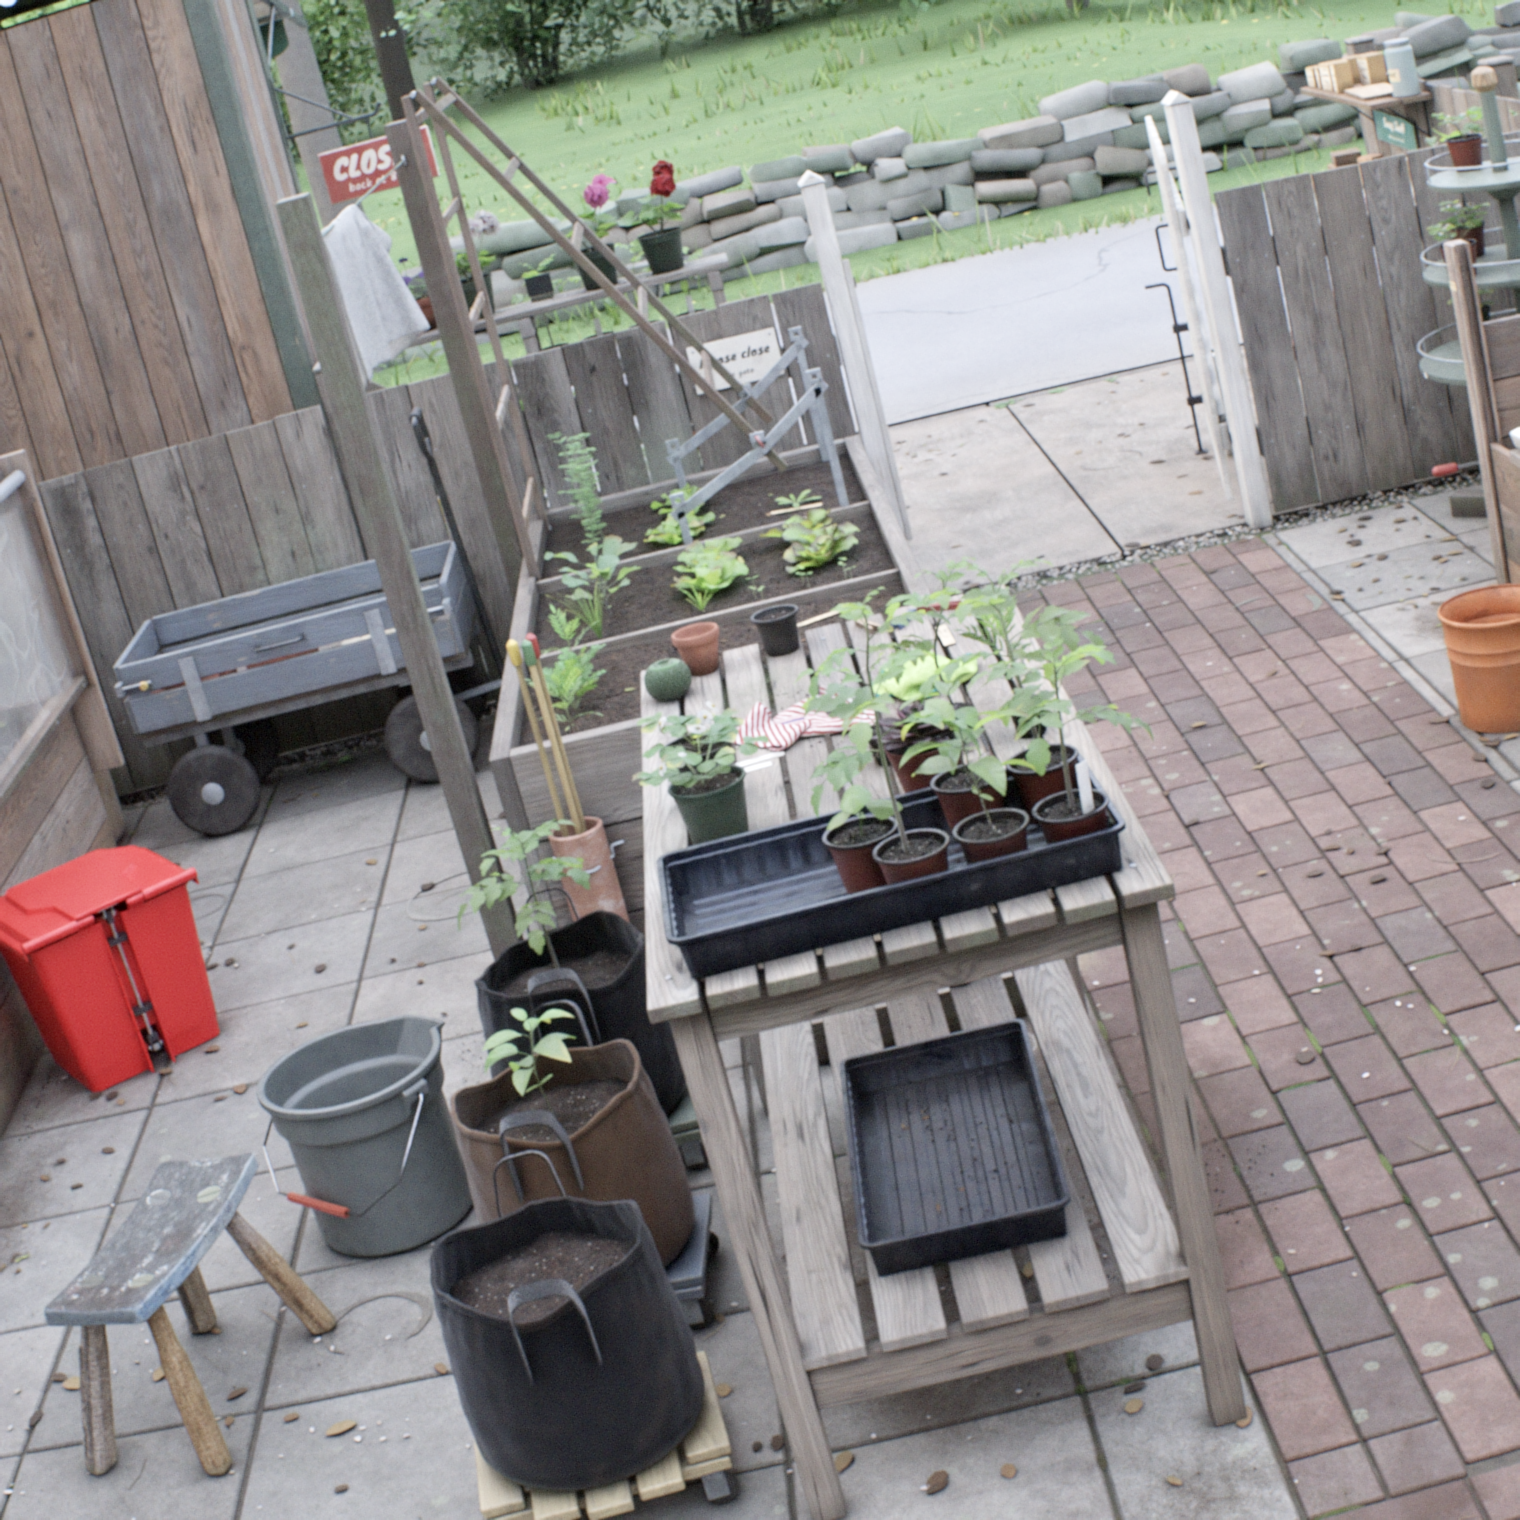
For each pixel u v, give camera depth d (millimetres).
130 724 6624
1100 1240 3483
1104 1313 2937
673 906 2845
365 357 4550
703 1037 2773
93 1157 4560
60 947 4722
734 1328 3499
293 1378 3635
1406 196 6312
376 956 5205
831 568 5309
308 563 6502
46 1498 3441
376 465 4305
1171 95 6255
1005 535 7150
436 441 6412
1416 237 6350
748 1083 4250
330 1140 3846
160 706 6064
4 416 6485
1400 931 4164
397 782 6313
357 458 4299
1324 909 4323
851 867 2819
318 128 6928
